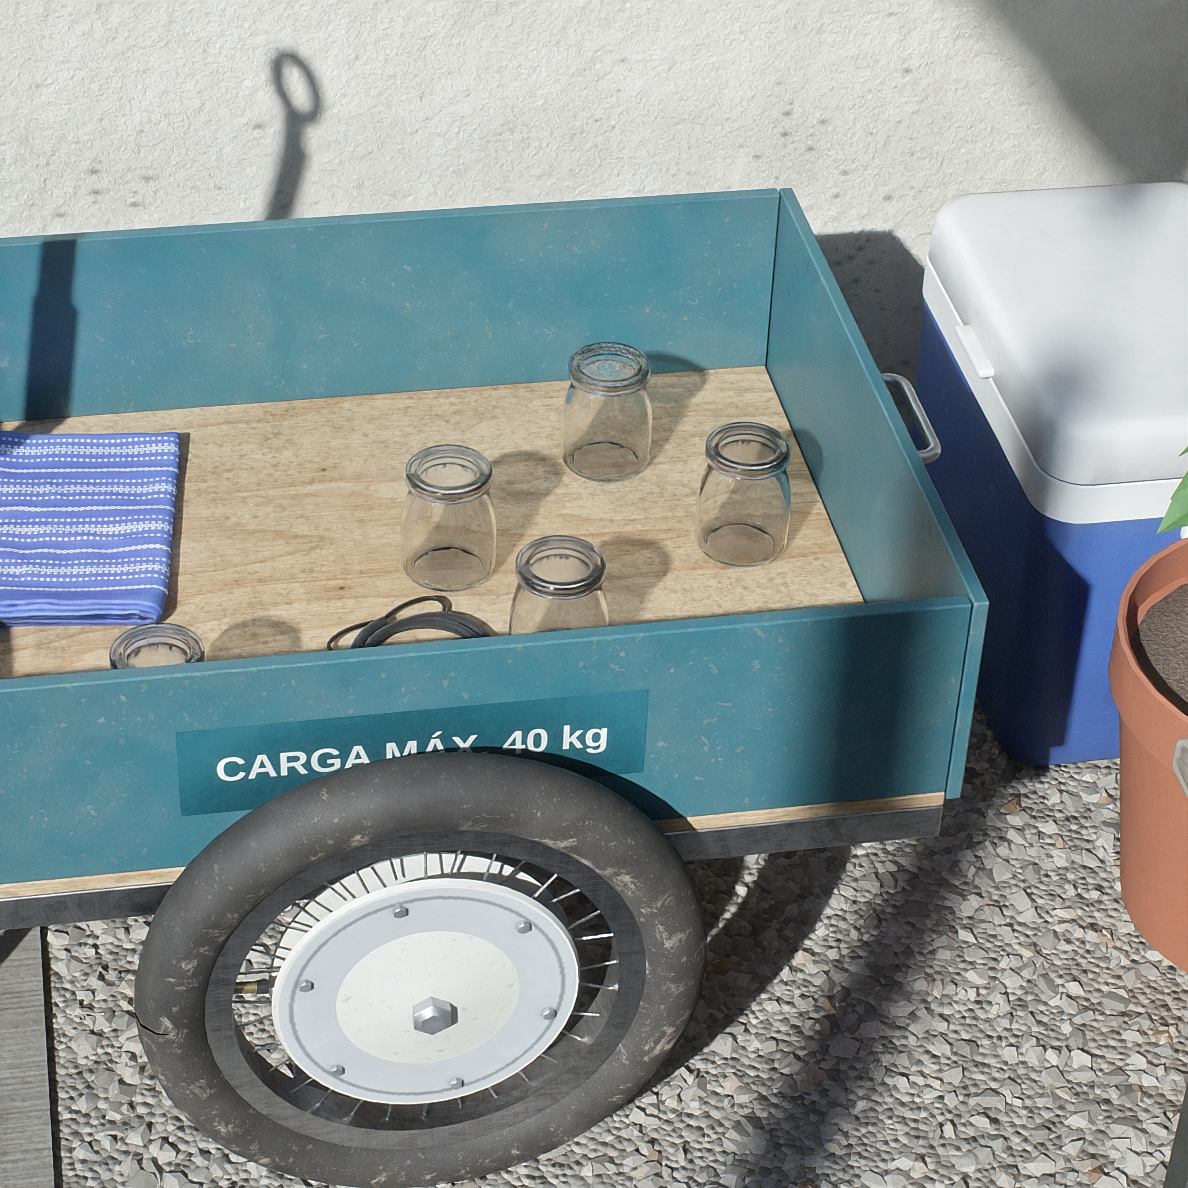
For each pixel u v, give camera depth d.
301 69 2.438
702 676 1.873
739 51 2.503
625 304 2.324
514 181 2.541
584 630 1.844
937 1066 2.153
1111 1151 2.088
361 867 1.920
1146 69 2.588
